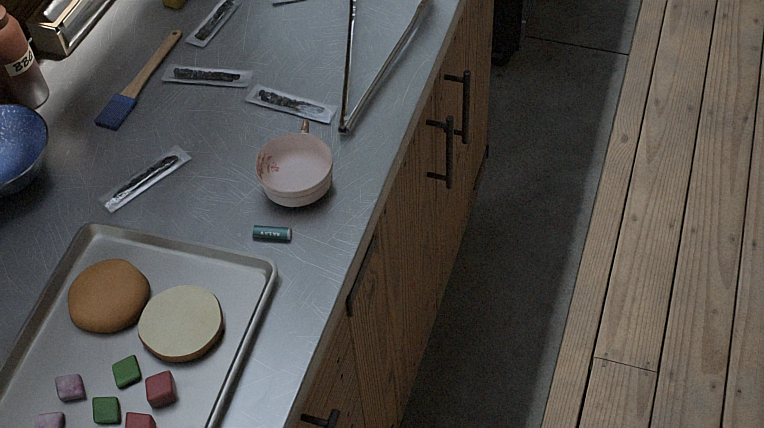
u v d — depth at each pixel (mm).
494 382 2017
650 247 2211
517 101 2521
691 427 1930
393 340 1589
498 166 2386
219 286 1121
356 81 1324
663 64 2581
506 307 2130
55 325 1099
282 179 1213
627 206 2288
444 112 1581
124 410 1027
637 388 1991
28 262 1159
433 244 1766
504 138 2443
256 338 1077
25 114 1245
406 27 1388
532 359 2046
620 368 2022
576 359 2041
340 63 1348
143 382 1047
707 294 2124
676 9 2718
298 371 1048
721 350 2035
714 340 2051
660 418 1946
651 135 2424
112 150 1267
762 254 2183
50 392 1045
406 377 1803
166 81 1344
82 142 1279
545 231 2254
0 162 1259
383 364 1551
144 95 1329
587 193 2318
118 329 1081
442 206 1769
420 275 1704
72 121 1305
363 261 1250
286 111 1291
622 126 2449
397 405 1775
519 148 2419
